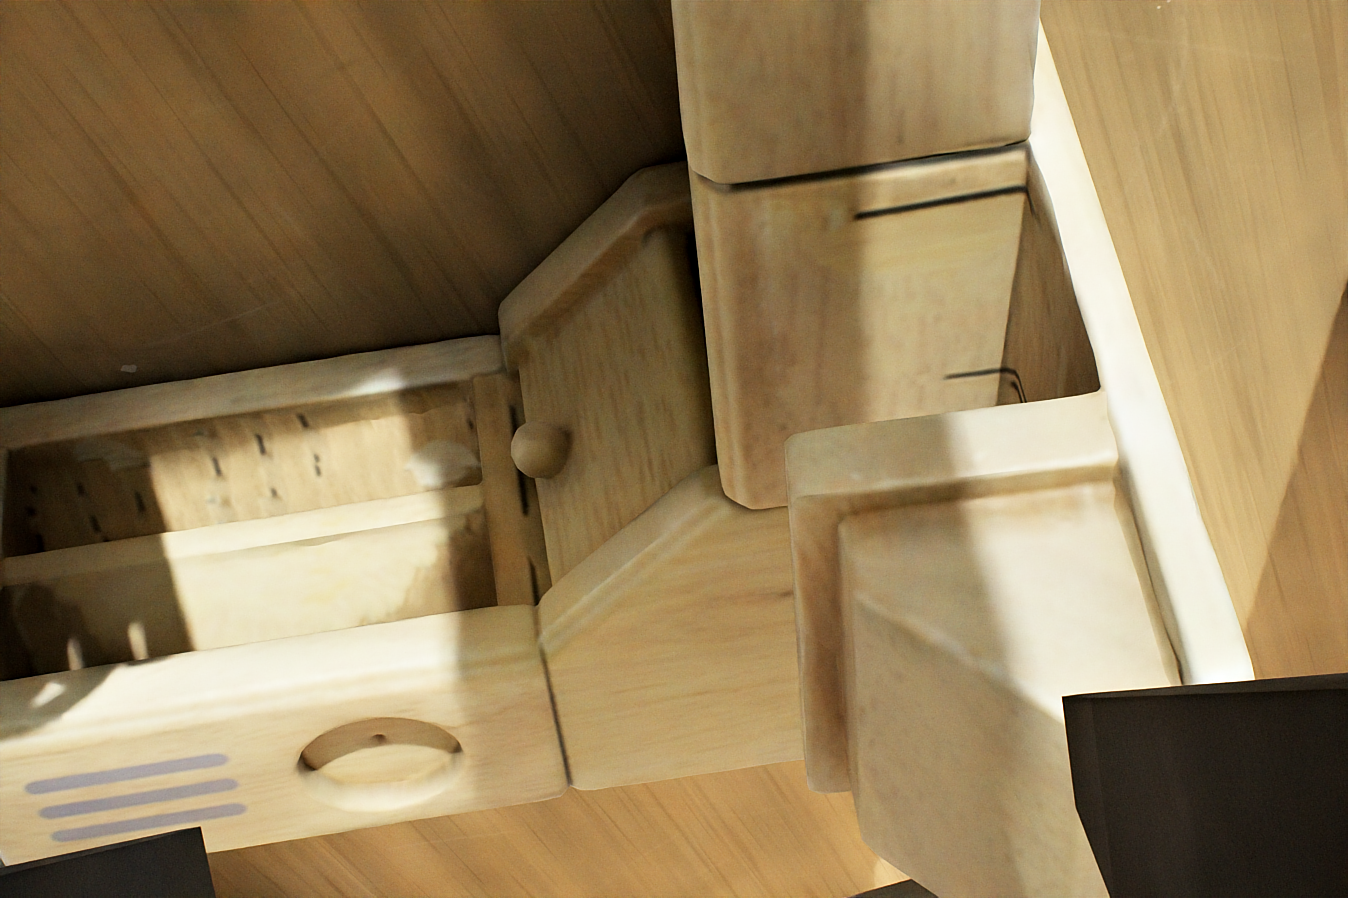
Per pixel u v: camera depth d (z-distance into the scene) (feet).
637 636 1.129
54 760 1.143
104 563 1.214
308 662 1.141
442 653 1.138
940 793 0.847
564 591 1.130
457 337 1.298
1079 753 0.614
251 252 1.226
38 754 1.137
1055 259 0.870
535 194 1.218
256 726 1.143
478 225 1.231
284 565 1.219
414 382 1.272
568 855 1.774
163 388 1.285
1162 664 0.760
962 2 0.831
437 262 1.249
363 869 1.751
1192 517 0.773
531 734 1.179
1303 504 1.528
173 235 1.210
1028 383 0.967
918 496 0.803
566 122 1.181
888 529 0.803
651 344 1.161
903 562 0.794
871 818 0.904
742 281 0.931
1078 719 0.605
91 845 1.208
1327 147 1.267
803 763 1.710
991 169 0.896
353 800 1.218
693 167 0.894
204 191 1.188
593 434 1.178
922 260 0.932
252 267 1.235
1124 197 1.277
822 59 0.845
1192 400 1.427
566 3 1.121
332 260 1.238
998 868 0.857
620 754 1.213
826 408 1.000
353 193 1.202
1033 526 0.798
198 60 1.121
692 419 1.114
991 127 0.882
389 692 1.137
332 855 1.729
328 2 1.103
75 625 1.221
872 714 0.841
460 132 1.178
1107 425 0.806
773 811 1.760
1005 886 0.864
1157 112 1.229
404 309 1.275
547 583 1.185
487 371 1.273
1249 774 0.479
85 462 1.287
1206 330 1.376
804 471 0.807
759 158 0.881
